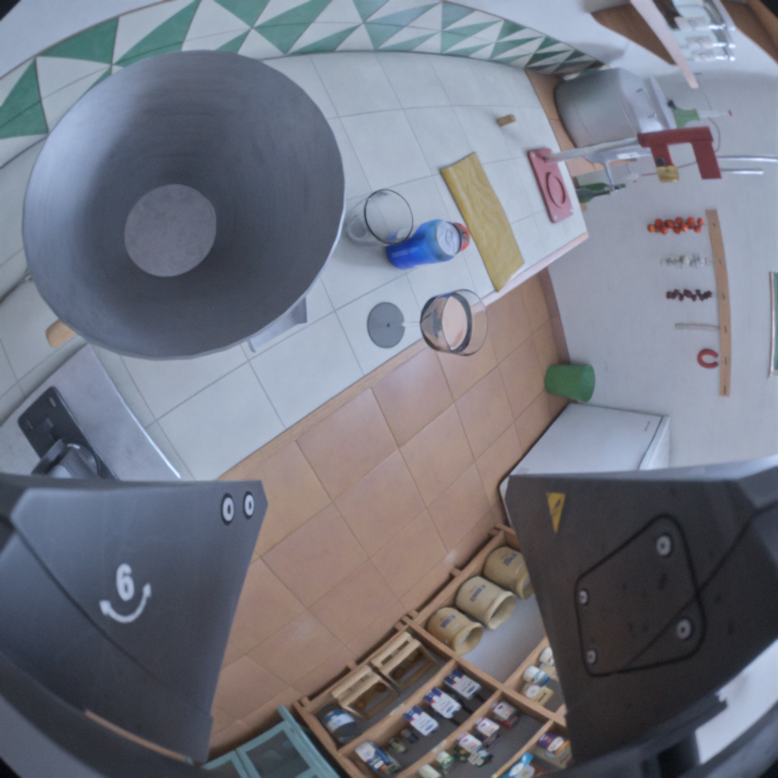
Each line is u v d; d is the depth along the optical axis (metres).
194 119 0.173
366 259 0.591
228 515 0.086
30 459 0.310
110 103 0.119
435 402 1.912
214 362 0.473
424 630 1.823
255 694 1.441
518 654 1.754
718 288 1.417
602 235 1.852
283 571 1.508
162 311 0.182
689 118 1.032
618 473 0.065
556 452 2.278
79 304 0.137
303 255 0.204
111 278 0.171
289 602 1.535
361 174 0.565
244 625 1.406
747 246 1.164
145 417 0.423
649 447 1.872
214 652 0.065
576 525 0.067
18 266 0.286
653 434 1.986
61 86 0.191
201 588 0.067
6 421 0.287
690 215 1.359
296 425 0.551
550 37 0.575
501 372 2.197
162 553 0.056
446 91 0.649
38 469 0.229
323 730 1.429
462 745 1.166
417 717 1.388
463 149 0.690
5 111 0.137
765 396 1.403
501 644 1.864
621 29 0.395
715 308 1.497
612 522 0.054
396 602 1.922
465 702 1.591
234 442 0.500
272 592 1.482
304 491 1.540
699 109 0.950
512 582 1.993
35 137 0.239
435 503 1.994
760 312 1.258
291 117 0.184
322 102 0.502
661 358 1.941
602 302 2.095
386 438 1.758
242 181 0.217
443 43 0.570
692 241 1.429
